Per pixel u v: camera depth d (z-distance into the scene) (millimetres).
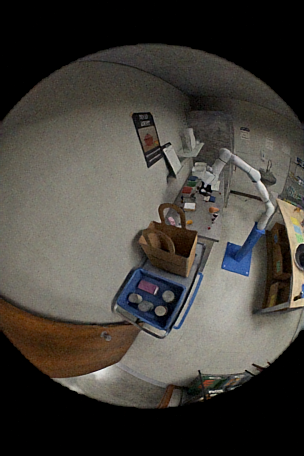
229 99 789
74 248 437
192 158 1782
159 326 509
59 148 265
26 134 112
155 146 773
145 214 884
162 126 780
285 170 1037
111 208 587
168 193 1167
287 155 760
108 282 668
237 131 1297
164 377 497
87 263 511
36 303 239
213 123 1087
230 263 1456
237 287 1189
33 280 252
